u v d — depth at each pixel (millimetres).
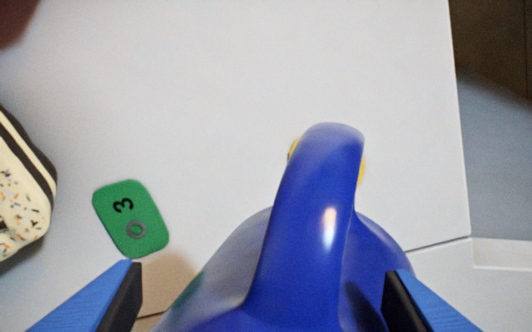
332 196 87
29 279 301
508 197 461
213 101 255
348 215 87
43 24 234
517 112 756
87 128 258
